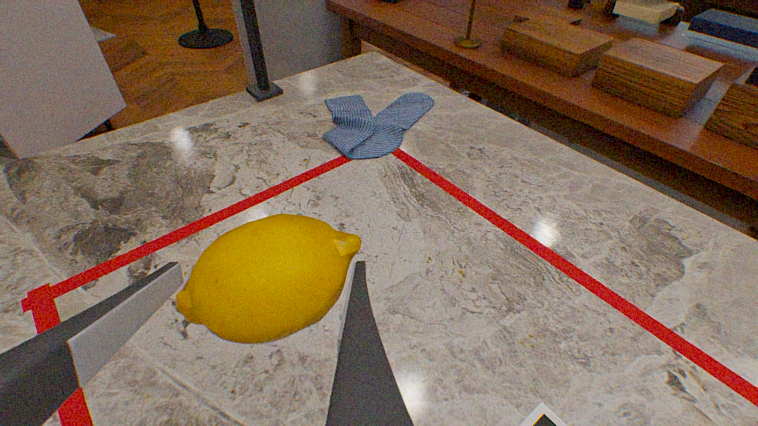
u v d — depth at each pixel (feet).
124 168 2.260
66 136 5.994
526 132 2.629
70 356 0.354
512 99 3.531
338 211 2.045
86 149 2.383
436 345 1.522
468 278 1.755
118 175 2.214
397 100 2.872
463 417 1.336
